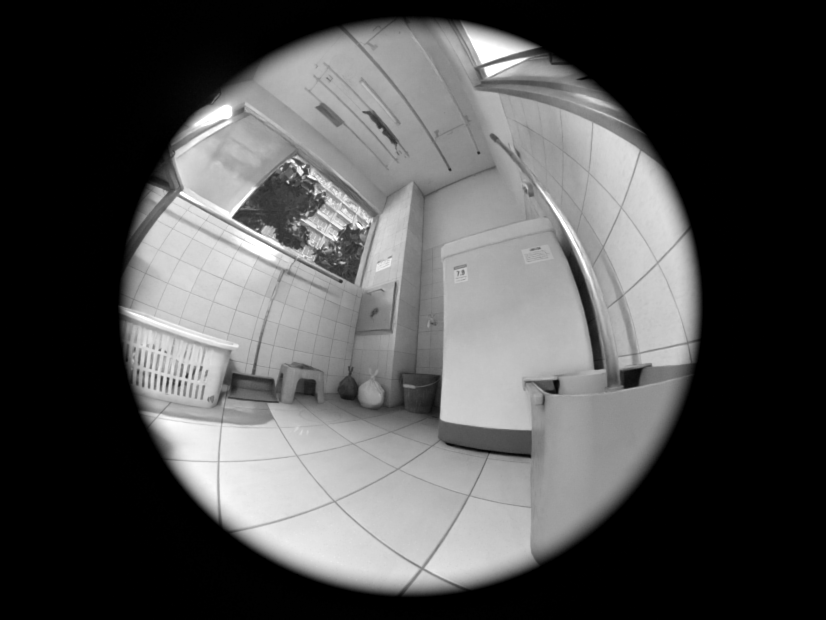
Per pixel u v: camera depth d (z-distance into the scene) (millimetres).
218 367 351
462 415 471
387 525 138
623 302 224
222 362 370
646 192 86
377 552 85
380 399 895
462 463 349
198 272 500
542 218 507
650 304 136
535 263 492
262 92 532
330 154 1351
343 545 86
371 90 825
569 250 505
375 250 1733
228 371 588
